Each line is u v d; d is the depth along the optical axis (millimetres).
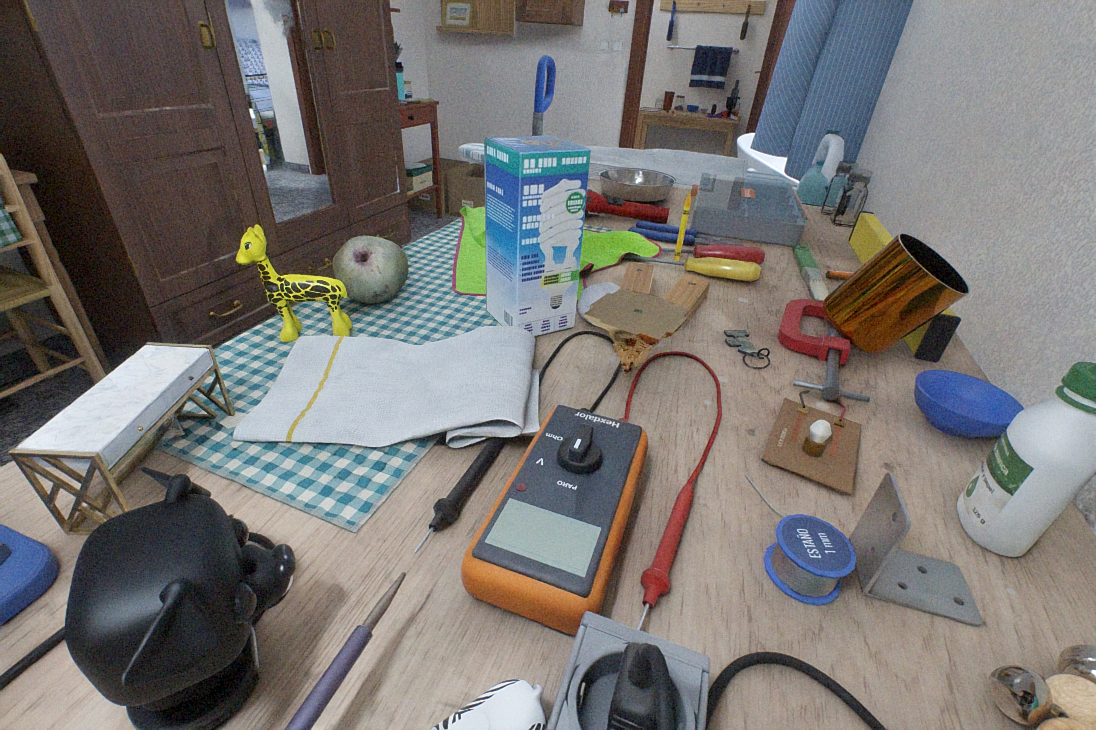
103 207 1491
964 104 744
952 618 274
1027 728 232
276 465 342
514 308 482
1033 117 556
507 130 3726
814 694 239
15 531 273
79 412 281
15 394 1737
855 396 431
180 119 1614
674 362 484
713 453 378
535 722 185
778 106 1386
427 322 520
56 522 295
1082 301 418
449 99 3761
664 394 439
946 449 398
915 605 278
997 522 305
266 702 223
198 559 182
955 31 851
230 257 1893
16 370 1834
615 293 452
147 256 1615
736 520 325
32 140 1450
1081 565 311
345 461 348
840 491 351
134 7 1431
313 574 276
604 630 219
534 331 504
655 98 4634
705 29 4256
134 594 169
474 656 245
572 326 527
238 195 1865
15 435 1573
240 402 394
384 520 310
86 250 1618
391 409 395
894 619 274
